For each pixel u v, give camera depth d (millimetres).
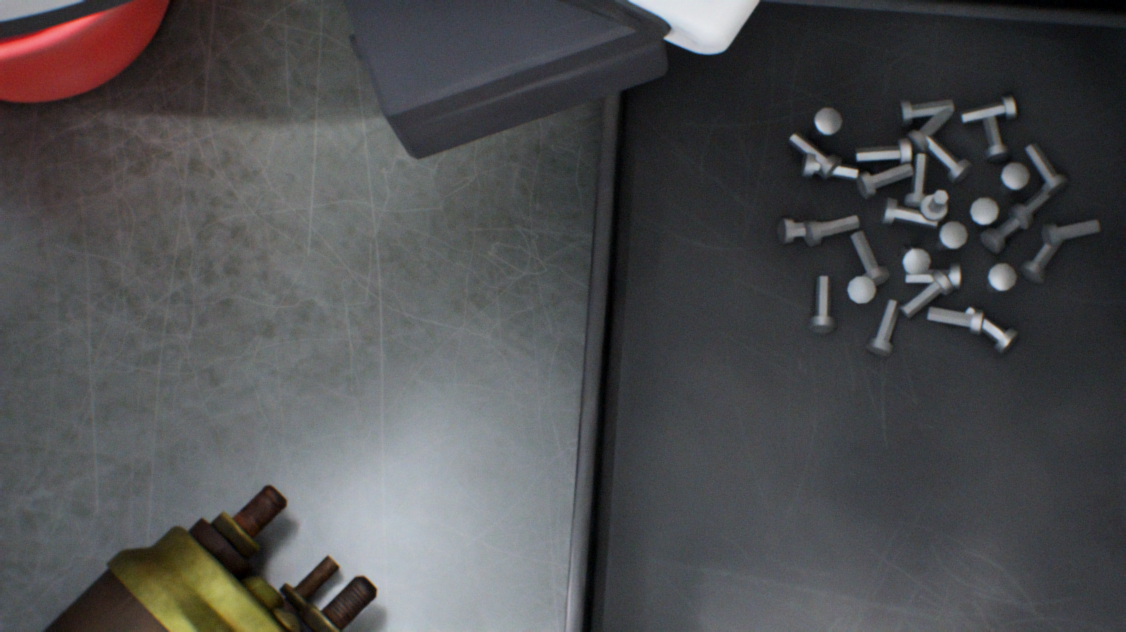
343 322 820
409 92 629
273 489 776
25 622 802
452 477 813
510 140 830
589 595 800
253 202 825
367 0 631
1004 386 818
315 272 822
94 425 813
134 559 752
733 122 829
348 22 835
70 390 814
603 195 787
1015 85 833
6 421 812
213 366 817
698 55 832
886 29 835
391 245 824
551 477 814
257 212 825
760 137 829
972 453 814
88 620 746
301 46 834
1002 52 835
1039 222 826
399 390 817
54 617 803
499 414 816
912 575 808
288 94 831
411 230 825
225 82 831
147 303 819
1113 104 833
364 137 829
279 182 826
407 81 629
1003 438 815
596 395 778
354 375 817
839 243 824
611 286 816
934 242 825
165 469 811
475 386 818
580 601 768
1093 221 821
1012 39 836
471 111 651
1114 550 810
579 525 771
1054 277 824
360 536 809
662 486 810
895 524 810
